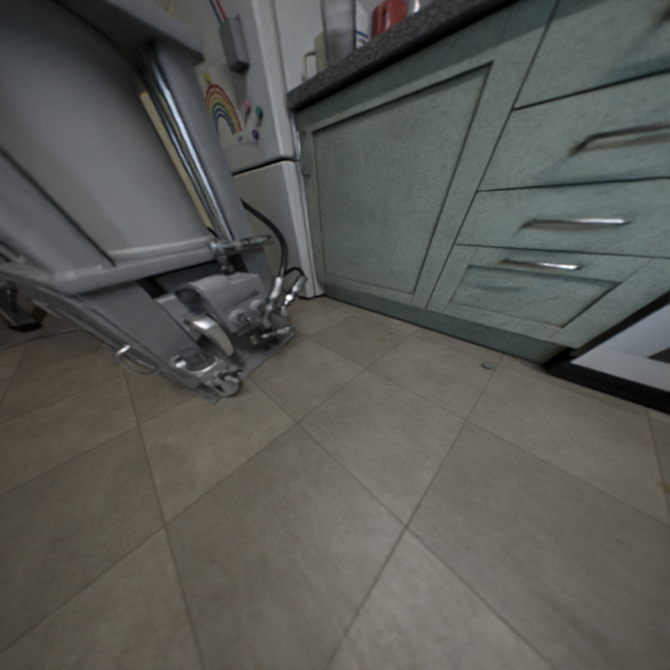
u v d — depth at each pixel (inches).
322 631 10.06
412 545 12.42
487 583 11.06
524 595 10.67
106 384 25.87
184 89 12.22
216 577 11.73
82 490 15.85
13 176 8.50
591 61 11.19
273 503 14.54
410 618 10.25
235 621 10.44
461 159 16.91
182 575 11.86
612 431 17.66
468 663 9.19
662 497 13.74
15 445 19.36
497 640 9.63
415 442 17.70
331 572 11.67
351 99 19.28
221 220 18.01
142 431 19.95
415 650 9.52
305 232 34.23
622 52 10.55
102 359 30.53
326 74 18.61
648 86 10.65
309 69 22.35
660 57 10.07
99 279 11.29
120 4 8.99
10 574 12.24
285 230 34.06
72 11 9.03
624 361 17.37
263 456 17.35
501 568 11.48
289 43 20.19
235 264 20.99
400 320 36.01
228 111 26.42
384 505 14.13
